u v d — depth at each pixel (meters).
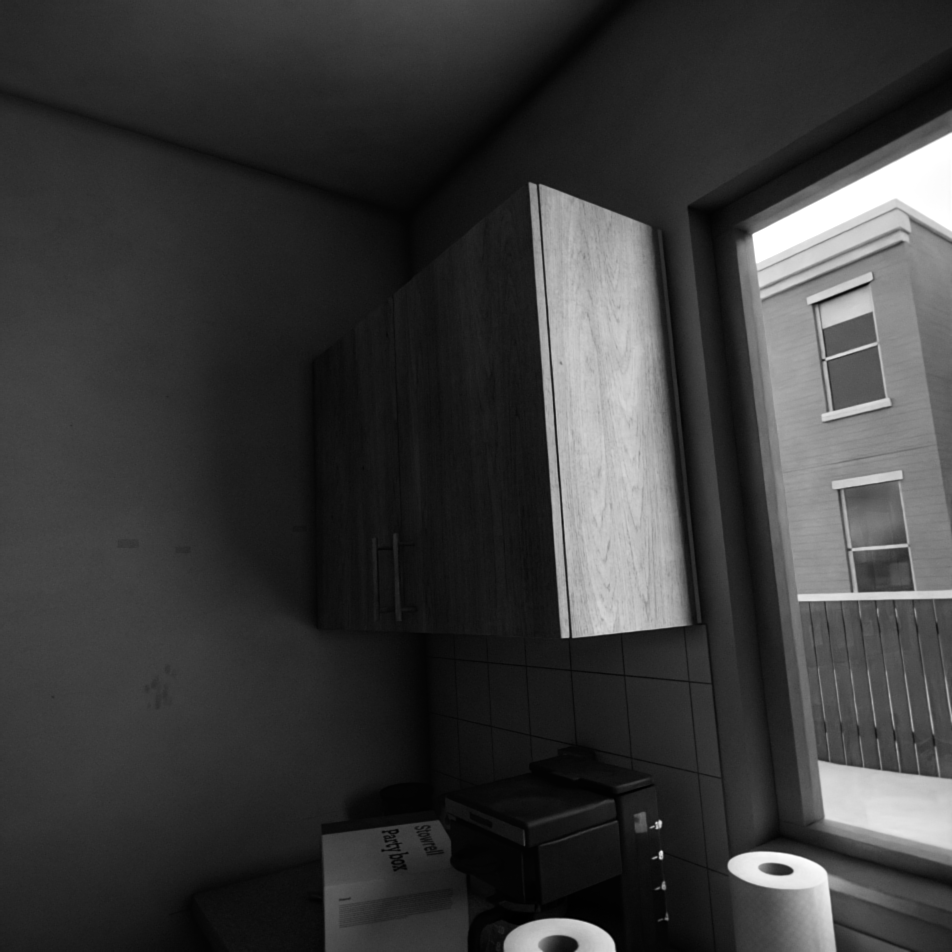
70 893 1.379
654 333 1.205
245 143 1.748
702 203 1.219
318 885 1.510
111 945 1.404
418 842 1.179
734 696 1.103
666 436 1.179
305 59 1.486
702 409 1.178
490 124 1.723
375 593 1.385
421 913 1.041
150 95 1.568
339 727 1.743
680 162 1.241
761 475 1.151
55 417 1.495
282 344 1.818
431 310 1.329
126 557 1.530
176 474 1.617
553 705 1.459
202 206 1.755
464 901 1.057
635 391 1.152
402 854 1.128
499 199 1.712
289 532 1.749
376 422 1.511
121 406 1.573
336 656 1.768
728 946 1.089
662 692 1.219
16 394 1.461
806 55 1.046
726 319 1.221
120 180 1.650
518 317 1.096
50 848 1.372
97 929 1.395
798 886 0.871
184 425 1.645
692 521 1.186
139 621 1.525
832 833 1.030
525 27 1.431
